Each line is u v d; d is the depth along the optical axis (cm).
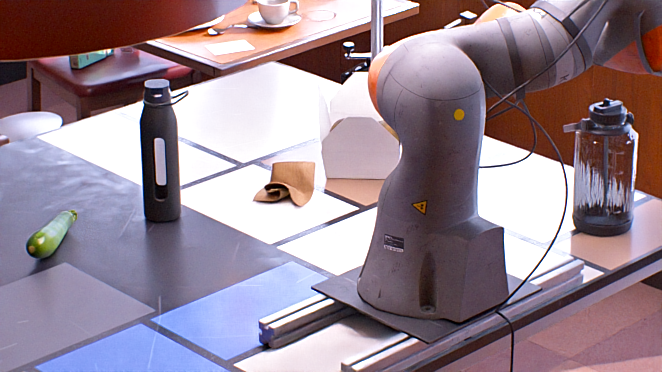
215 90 424.3
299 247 345.8
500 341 318.4
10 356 307.2
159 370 302.5
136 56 571.3
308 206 363.2
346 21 509.4
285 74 434.0
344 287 319.8
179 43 493.0
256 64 482.9
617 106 344.4
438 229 306.2
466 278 304.5
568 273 327.4
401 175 304.1
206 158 386.5
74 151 390.6
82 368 303.3
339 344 310.3
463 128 297.4
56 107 659.9
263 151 389.8
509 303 313.8
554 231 351.6
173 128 350.8
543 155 541.4
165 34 111.5
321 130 376.3
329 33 500.2
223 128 402.3
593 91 520.6
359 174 374.9
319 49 601.0
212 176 377.5
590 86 520.6
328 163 374.0
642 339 495.0
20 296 327.7
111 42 109.5
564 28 305.8
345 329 315.3
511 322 317.5
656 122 507.1
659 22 310.3
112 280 333.4
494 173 378.0
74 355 307.4
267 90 424.1
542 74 306.0
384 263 310.8
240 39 495.7
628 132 344.0
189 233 351.9
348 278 323.0
